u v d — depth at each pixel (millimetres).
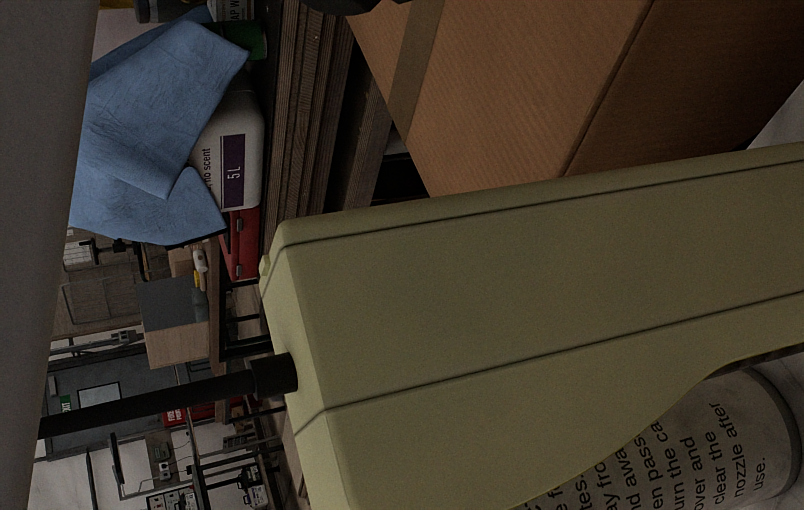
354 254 180
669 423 323
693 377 196
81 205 1063
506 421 177
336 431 165
